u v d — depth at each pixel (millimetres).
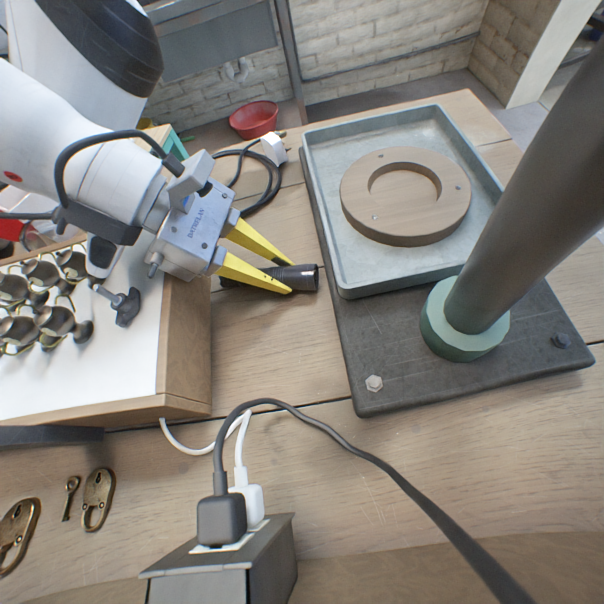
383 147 422
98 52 217
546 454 247
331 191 399
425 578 185
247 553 152
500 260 155
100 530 292
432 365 277
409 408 283
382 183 375
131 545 280
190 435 321
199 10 1112
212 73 1789
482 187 350
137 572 268
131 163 227
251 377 339
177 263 278
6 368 302
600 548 199
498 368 262
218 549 164
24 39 215
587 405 257
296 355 341
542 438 253
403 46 1795
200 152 228
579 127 90
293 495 275
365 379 285
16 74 193
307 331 351
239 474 225
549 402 264
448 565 196
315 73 1881
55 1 198
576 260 322
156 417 302
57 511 310
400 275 291
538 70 1509
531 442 253
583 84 87
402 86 1991
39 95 196
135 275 323
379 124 430
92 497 300
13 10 210
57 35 210
